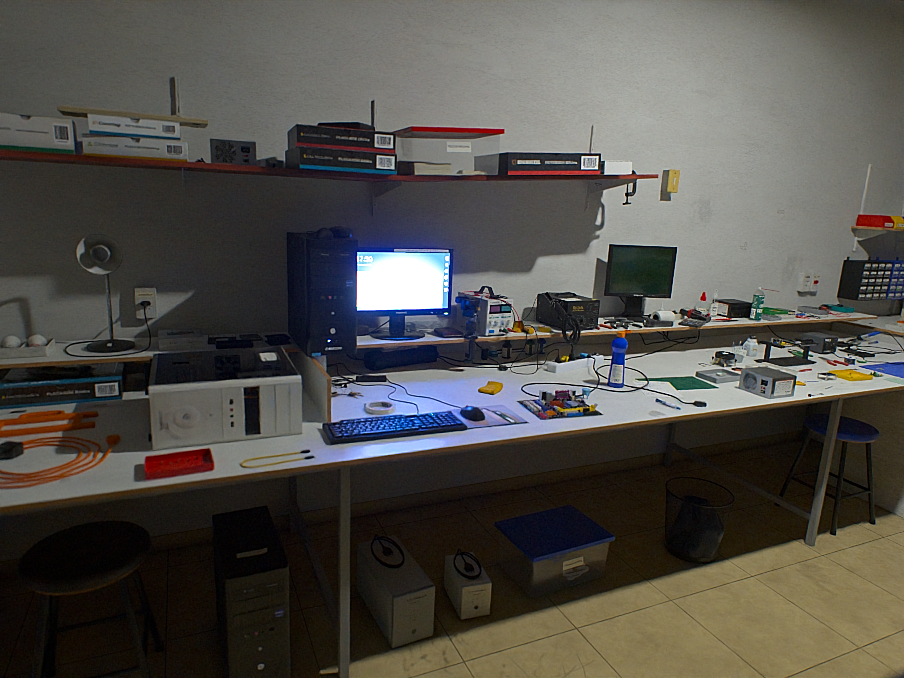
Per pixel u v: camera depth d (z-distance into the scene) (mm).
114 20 2073
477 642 2081
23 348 1947
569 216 2998
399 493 2948
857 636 2198
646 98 3032
